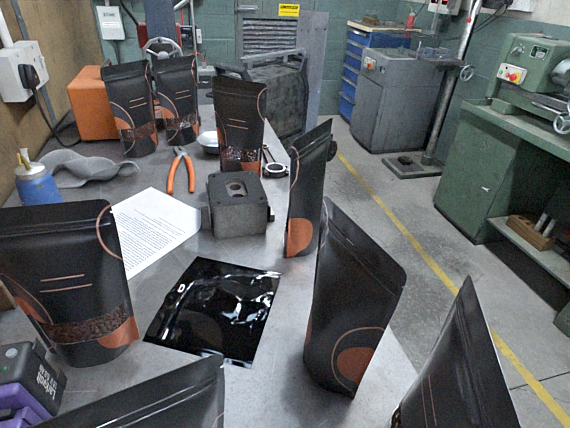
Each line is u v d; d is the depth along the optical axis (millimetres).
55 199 707
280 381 465
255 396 446
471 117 2025
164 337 507
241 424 417
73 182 840
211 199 677
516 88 1898
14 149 840
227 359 486
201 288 582
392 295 325
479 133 1981
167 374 215
